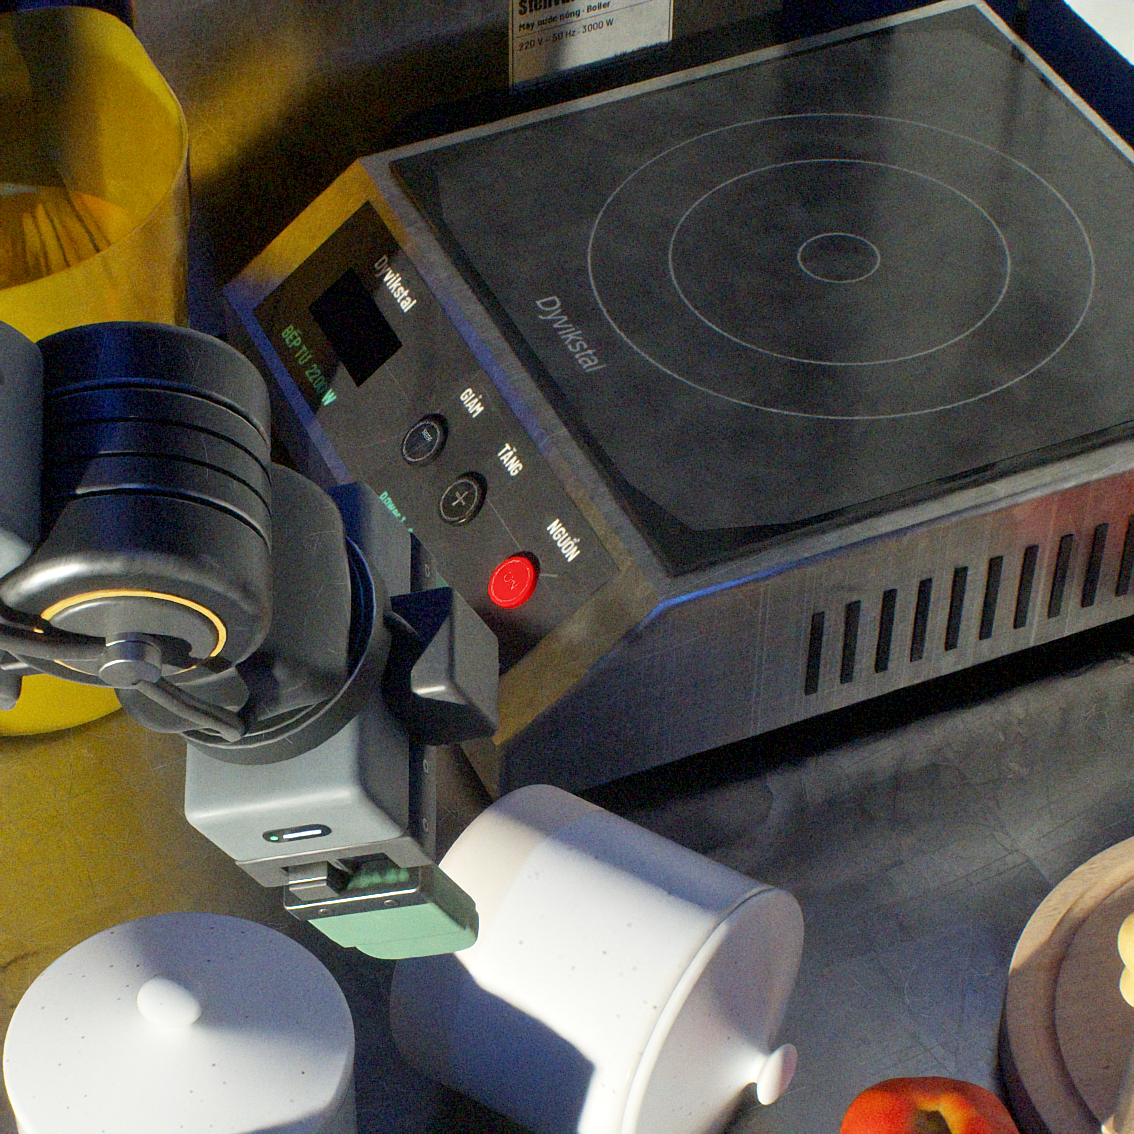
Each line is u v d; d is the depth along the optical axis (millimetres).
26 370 720
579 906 1049
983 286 1286
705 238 1320
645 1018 1026
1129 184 1330
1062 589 1247
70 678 755
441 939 878
